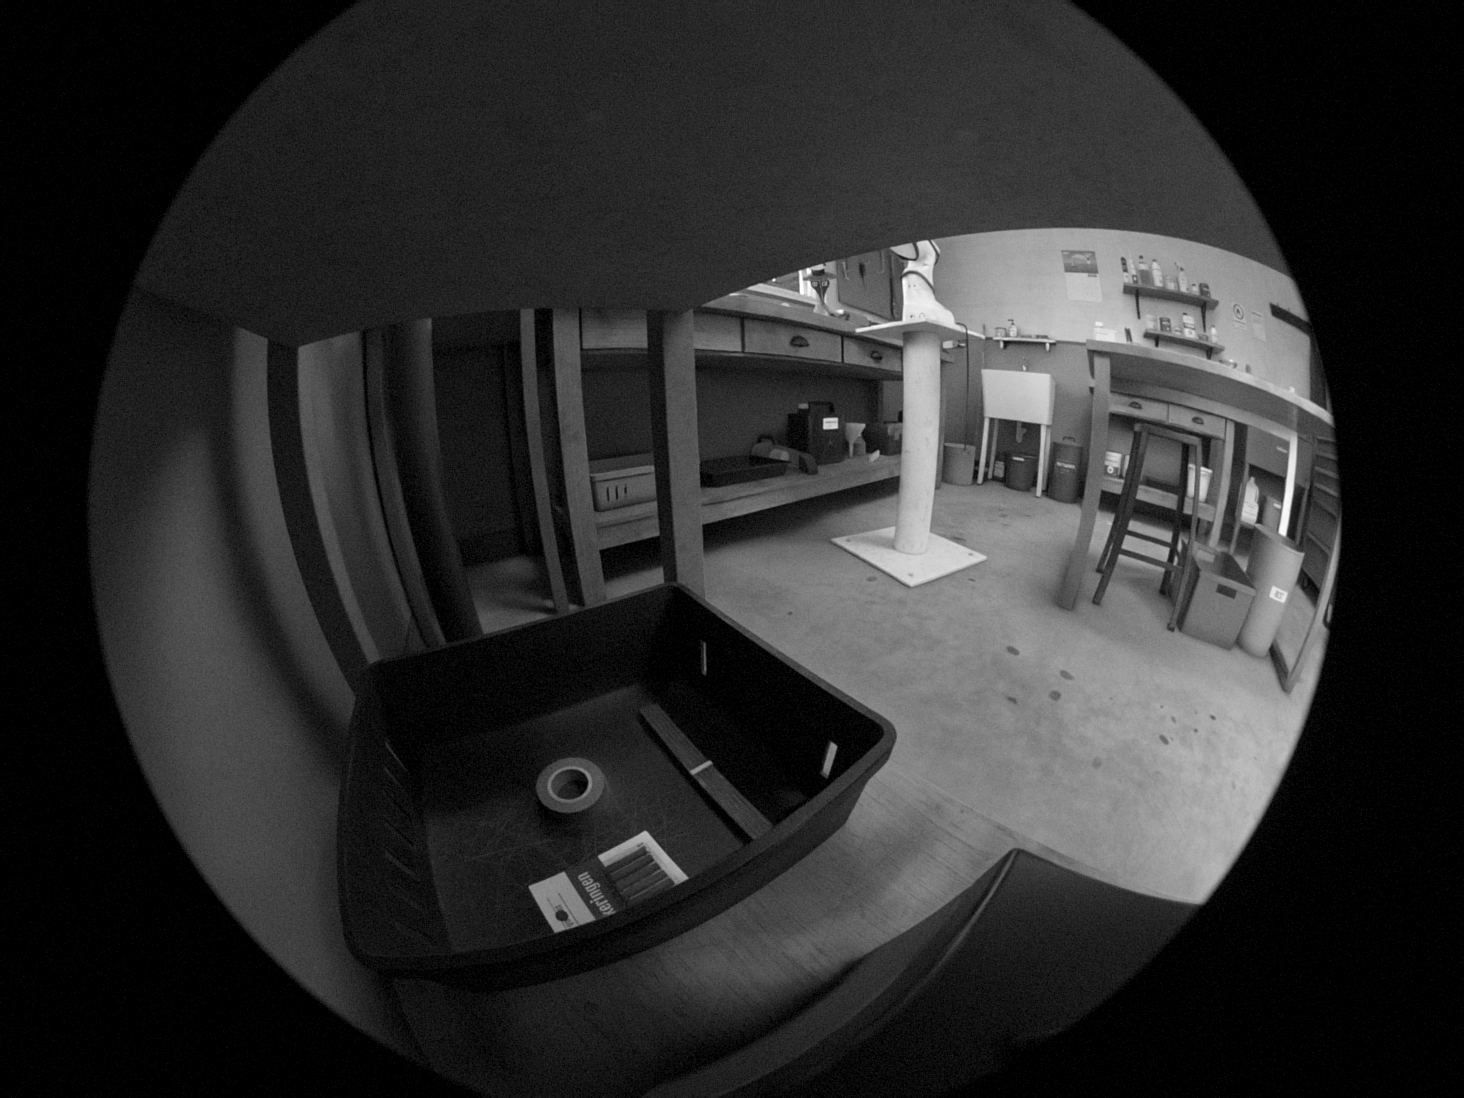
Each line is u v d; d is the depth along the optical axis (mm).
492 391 1280
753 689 327
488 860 184
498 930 124
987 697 604
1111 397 1402
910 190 124
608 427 1595
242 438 168
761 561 1358
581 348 918
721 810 256
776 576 1238
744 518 1847
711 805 264
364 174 59
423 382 481
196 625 76
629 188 136
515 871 181
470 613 610
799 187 139
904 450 1246
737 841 228
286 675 191
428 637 799
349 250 103
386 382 810
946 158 90
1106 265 1303
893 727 207
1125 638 612
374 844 111
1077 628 727
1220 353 673
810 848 204
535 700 354
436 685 289
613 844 222
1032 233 1710
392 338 427
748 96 74
